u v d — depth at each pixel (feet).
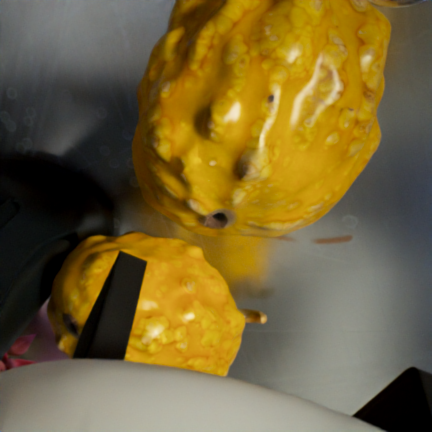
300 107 0.422
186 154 0.451
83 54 0.693
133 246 0.657
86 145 0.759
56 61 0.717
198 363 0.618
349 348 0.717
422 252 0.612
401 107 0.552
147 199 0.538
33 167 0.794
